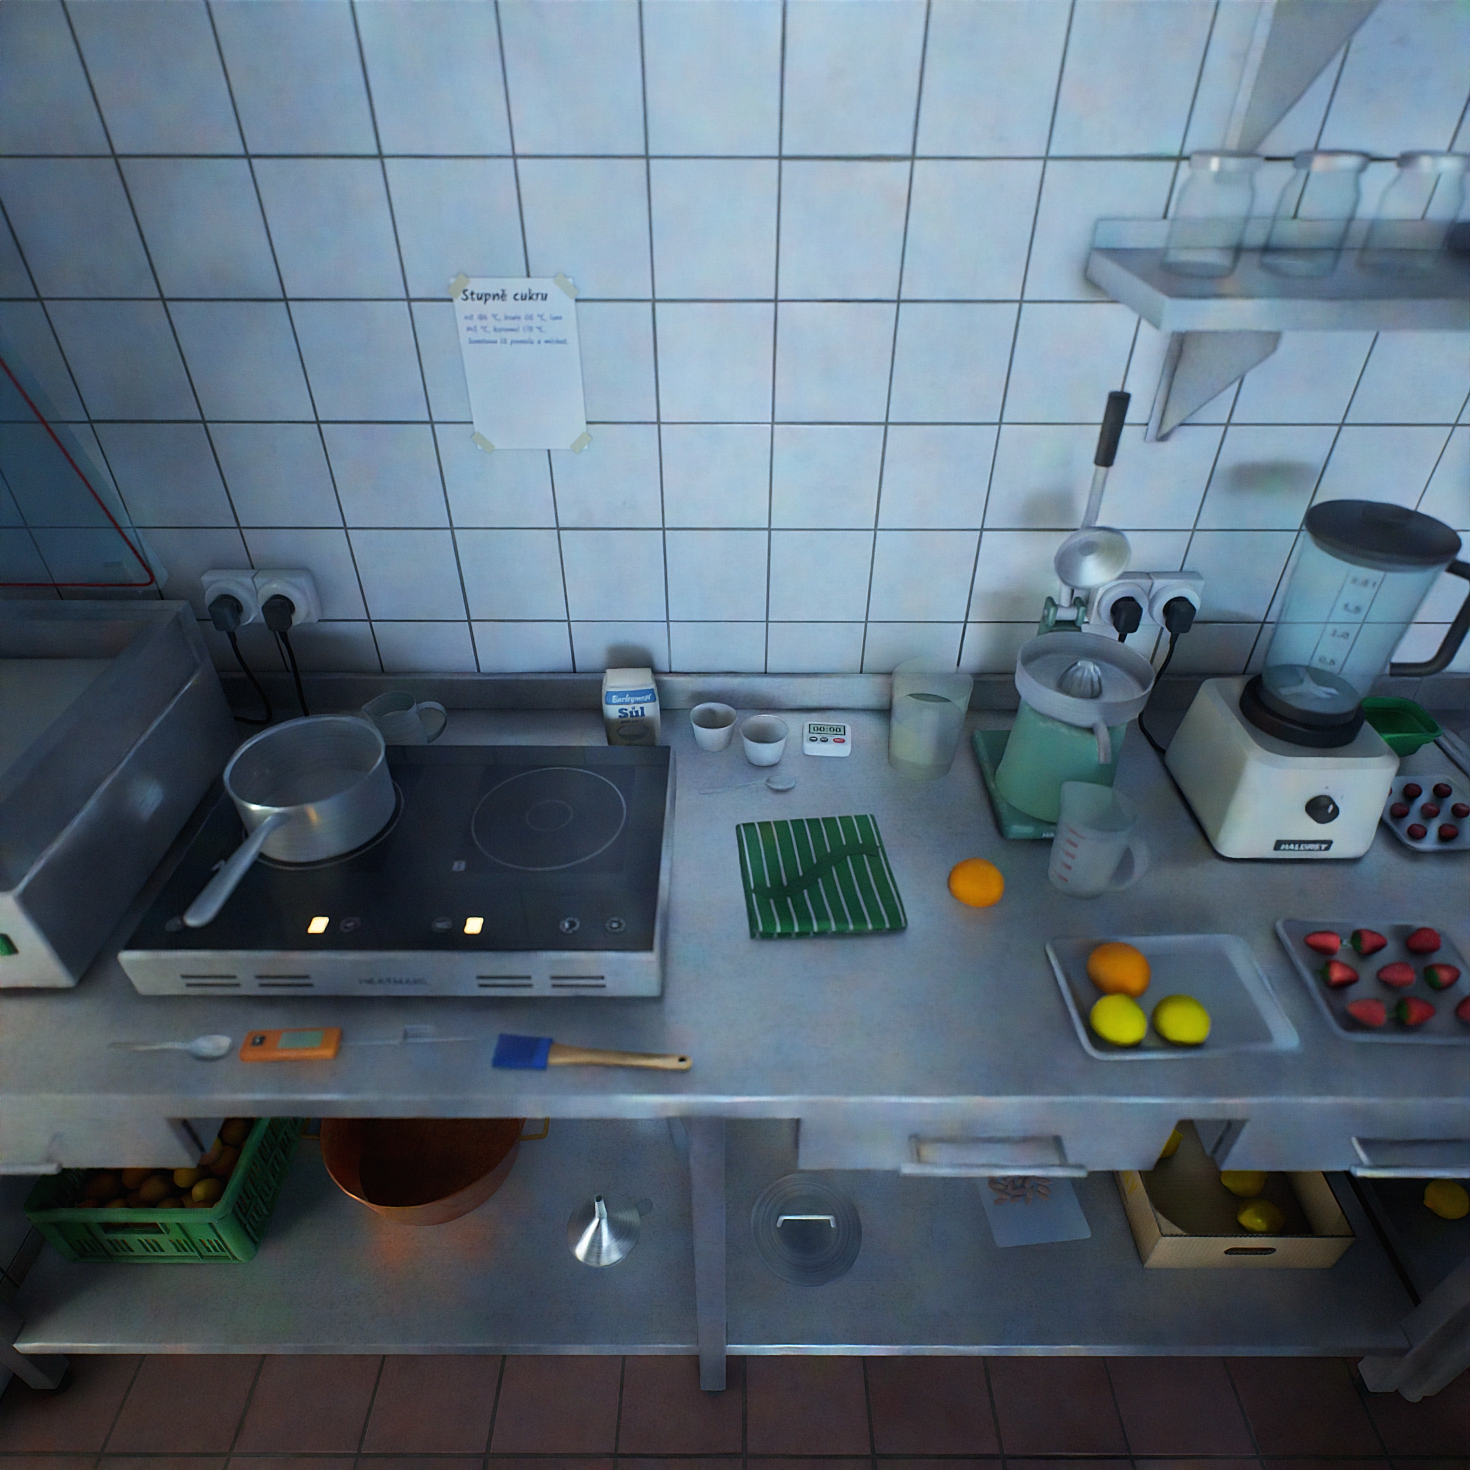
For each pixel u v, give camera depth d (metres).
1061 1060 1.002
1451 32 0.998
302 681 1.477
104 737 1.106
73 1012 1.049
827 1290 1.476
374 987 1.040
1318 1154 1.077
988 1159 1.084
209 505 1.320
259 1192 1.514
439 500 1.315
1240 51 1.008
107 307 1.164
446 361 1.202
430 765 1.259
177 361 1.203
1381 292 0.940
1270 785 1.167
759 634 1.445
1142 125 1.048
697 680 1.474
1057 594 1.402
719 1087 0.976
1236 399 1.231
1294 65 0.948
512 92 1.031
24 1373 1.471
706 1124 1.041
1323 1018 1.045
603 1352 1.428
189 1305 1.457
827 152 1.064
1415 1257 1.517
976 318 1.170
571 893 1.076
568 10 0.988
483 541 1.353
